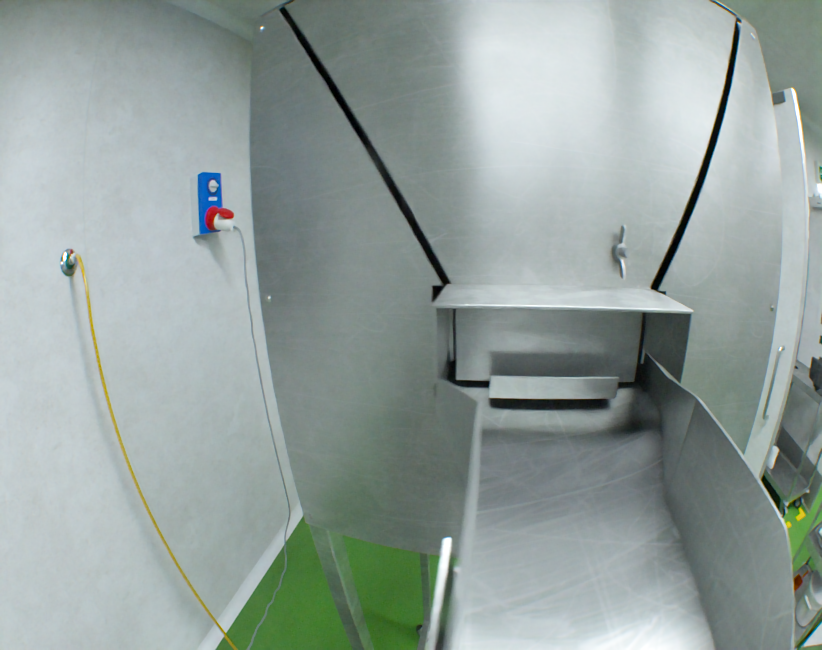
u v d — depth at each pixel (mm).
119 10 450
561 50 168
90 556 487
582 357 219
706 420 89
